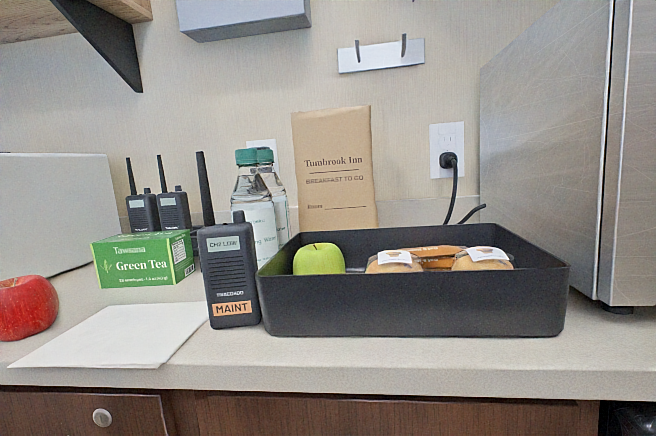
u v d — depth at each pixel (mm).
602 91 304
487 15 671
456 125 710
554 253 404
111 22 710
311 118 611
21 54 825
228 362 319
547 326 311
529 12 660
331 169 623
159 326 399
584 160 336
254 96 764
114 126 825
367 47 706
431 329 328
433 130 718
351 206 629
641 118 282
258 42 742
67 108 834
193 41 761
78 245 691
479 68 690
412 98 718
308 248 465
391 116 731
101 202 754
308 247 468
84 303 500
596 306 369
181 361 327
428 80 707
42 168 625
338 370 302
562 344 305
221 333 376
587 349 295
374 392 301
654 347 290
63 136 849
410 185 752
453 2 675
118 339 375
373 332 337
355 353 317
